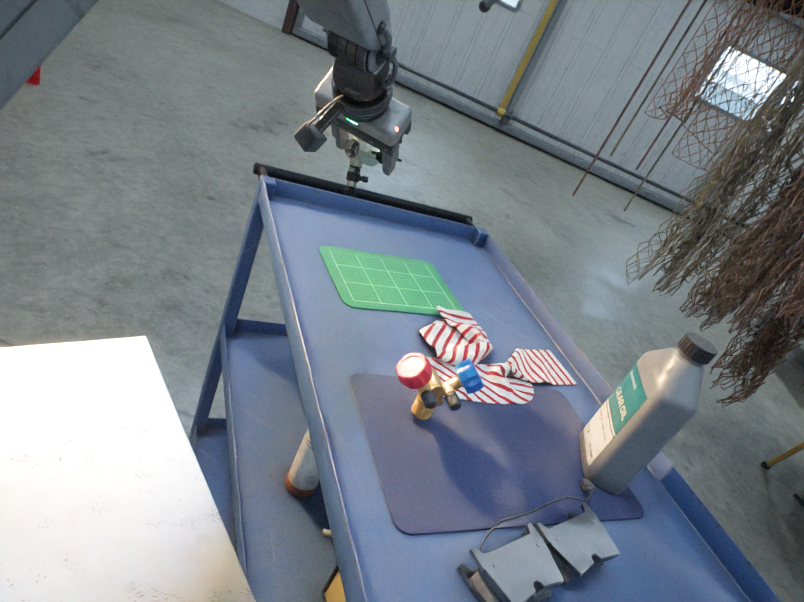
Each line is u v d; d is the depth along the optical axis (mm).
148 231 2310
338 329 785
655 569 648
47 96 2943
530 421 784
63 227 2112
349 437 626
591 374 929
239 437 992
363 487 577
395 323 857
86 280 1927
